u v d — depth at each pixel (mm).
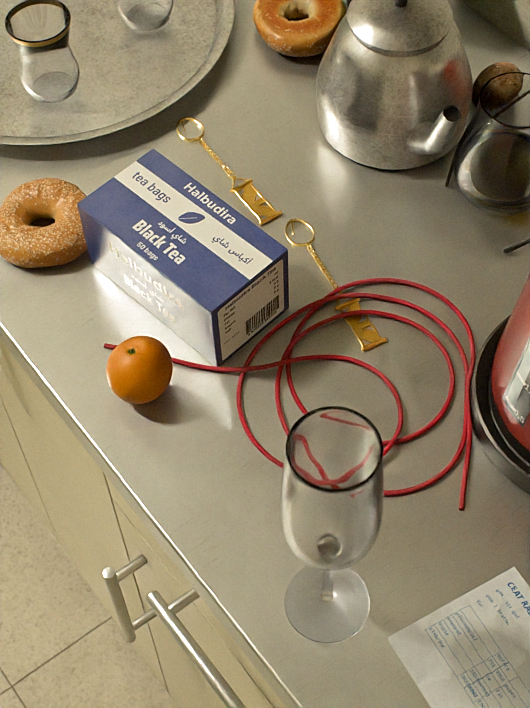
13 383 1236
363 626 805
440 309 949
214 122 1070
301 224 1002
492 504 853
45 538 1834
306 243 986
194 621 1093
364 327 940
